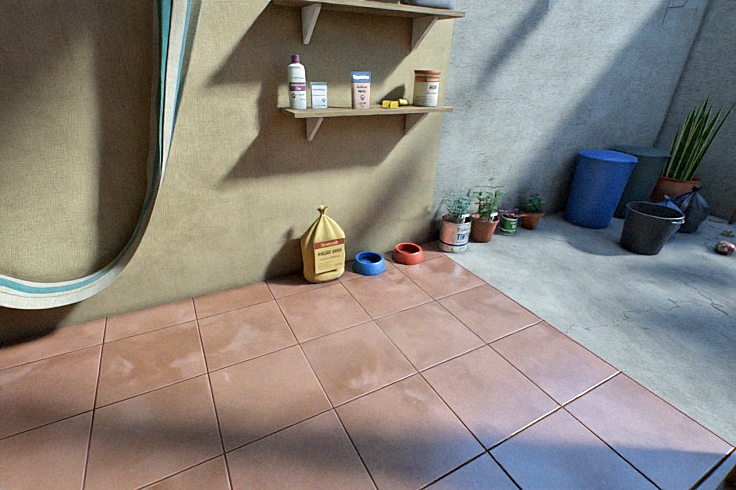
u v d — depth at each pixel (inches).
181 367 50.73
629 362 53.95
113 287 58.55
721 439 43.04
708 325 62.33
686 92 109.55
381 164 72.78
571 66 86.43
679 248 89.09
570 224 100.86
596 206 95.61
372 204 75.79
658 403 47.45
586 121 97.57
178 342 55.14
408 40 64.73
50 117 46.50
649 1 89.82
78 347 53.64
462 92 74.80
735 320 63.80
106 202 53.24
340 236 68.71
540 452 40.98
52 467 38.04
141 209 55.79
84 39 44.99
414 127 70.09
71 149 48.82
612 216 99.08
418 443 41.55
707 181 109.30
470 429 43.32
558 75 85.64
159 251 59.60
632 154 97.98
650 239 83.01
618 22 87.75
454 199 79.35
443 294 68.54
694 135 100.97
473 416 44.94
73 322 57.90
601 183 92.75
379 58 63.60
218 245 63.87
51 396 45.88
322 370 50.94
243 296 66.23
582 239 92.24
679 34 100.98
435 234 88.26
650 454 41.12
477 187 88.38
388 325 60.04
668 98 111.61
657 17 93.69
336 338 56.89
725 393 49.23
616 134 106.55
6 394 45.96
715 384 50.60
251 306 63.63
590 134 100.73
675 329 61.13
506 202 95.83
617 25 88.02
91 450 39.78
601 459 40.44
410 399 46.95
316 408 45.36
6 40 41.95
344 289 69.14
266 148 60.86
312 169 66.28
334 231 68.05
